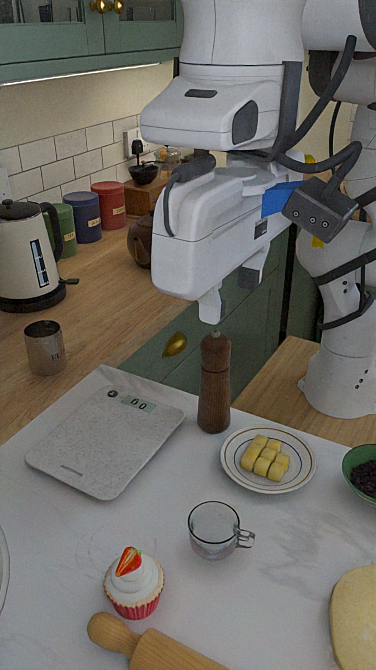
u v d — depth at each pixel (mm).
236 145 328
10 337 1115
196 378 1542
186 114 318
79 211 1519
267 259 1811
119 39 1265
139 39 1331
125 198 1747
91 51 1192
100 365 1023
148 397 907
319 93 766
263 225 439
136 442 811
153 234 358
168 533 688
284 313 2827
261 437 807
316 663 547
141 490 752
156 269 366
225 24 325
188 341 1408
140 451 794
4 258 1155
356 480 720
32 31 1035
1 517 712
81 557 658
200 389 827
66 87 1599
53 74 1116
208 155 361
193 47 343
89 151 1751
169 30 1434
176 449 823
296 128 377
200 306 434
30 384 971
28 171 1537
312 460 776
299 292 2042
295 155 440
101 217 1649
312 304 2149
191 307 1372
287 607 600
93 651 559
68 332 1131
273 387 1161
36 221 1156
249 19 322
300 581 628
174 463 797
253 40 327
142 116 334
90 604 605
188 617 591
